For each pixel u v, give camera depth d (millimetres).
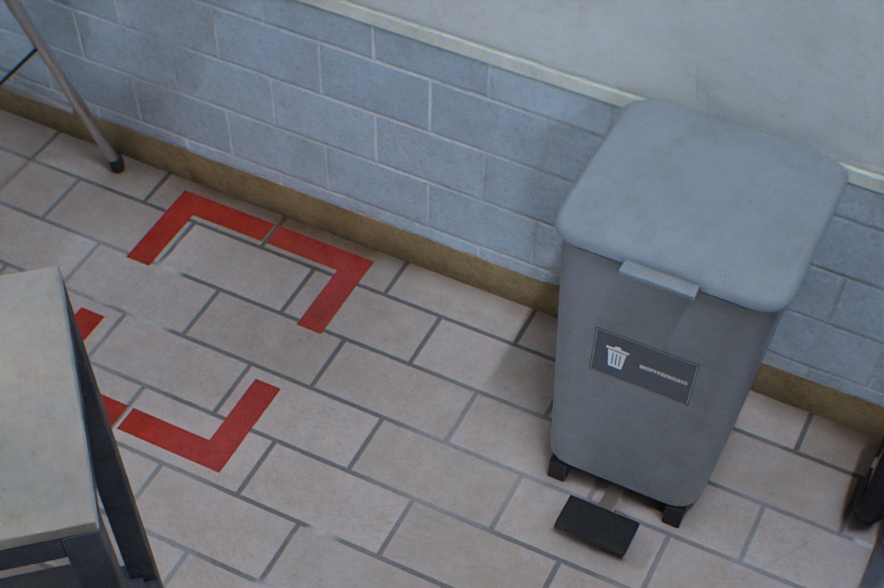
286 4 1946
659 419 1787
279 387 2120
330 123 2101
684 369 1676
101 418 1383
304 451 2050
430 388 2125
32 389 1149
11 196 2352
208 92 2177
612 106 1817
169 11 2071
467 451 2056
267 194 2312
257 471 2027
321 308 2216
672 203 1575
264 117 2162
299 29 1973
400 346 2173
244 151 2252
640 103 1685
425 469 2035
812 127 1702
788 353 2032
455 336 2188
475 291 2245
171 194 2363
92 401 1356
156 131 2320
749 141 1644
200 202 2352
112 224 2318
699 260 1529
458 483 2022
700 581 1932
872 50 1580
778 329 2002
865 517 1924
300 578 1922
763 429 2091
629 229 1554
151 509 1984
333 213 2269
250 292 2234
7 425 1127
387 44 1917
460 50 1860
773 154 1629
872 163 1703
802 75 1650
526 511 1995
